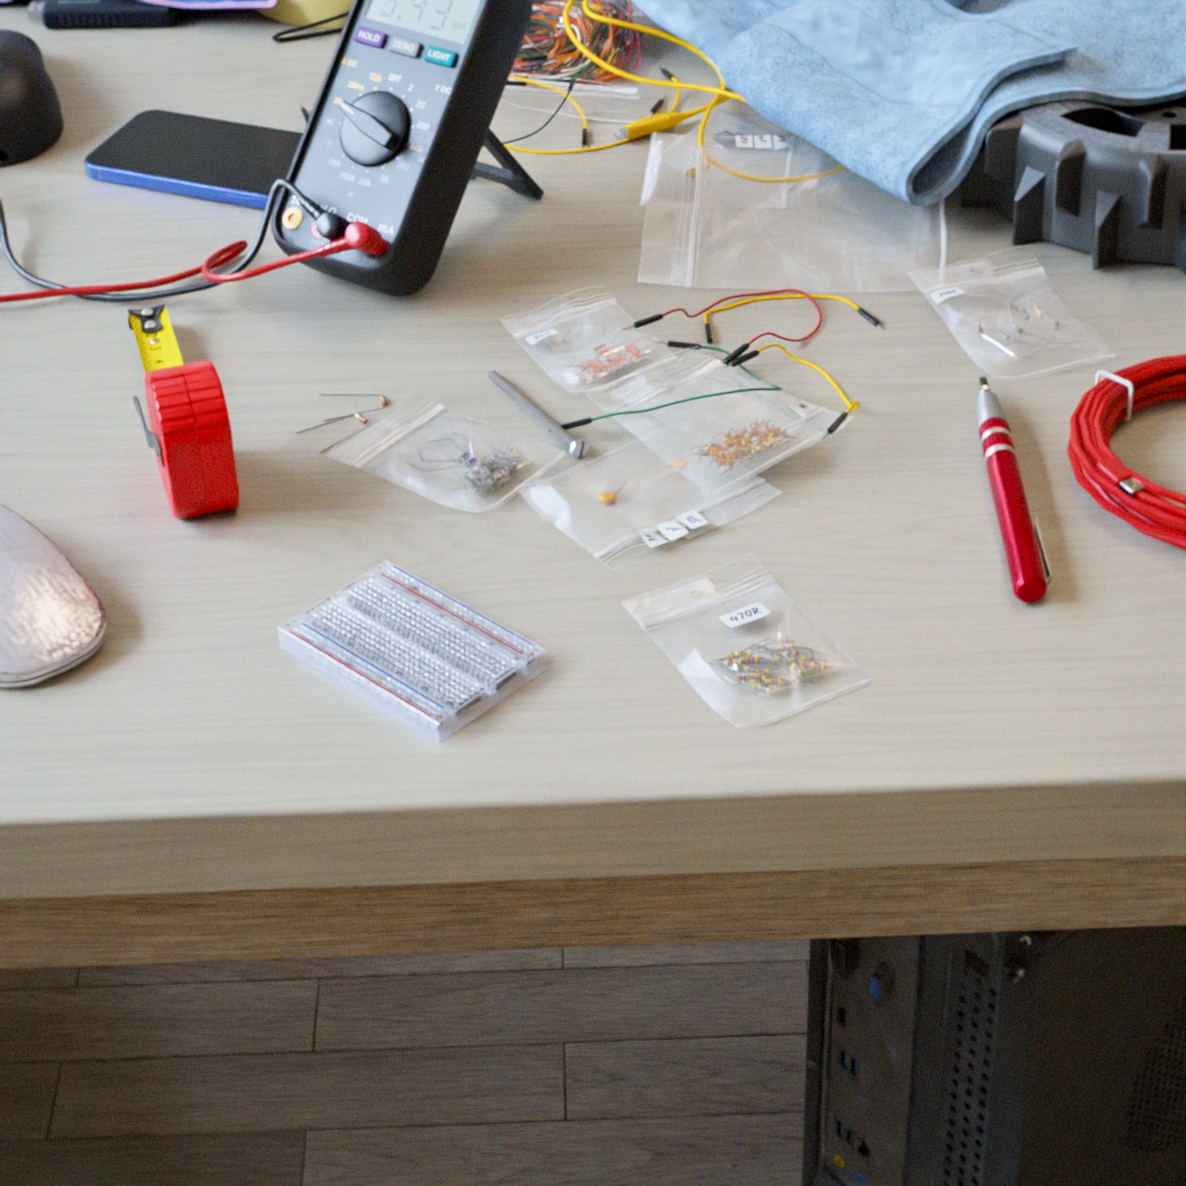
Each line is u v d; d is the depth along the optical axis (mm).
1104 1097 1306
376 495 1001
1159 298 1104
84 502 1002
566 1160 1688
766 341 1085
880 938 1290
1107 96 1154
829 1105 1400
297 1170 1688
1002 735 876
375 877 874
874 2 1229
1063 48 1163
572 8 1311
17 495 1007
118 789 866
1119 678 899
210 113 1270
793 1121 1710
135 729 891
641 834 866
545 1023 1787
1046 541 965
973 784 857
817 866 877
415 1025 1788
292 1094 1741
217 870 870
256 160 1210
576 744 878
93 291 1122
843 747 873
